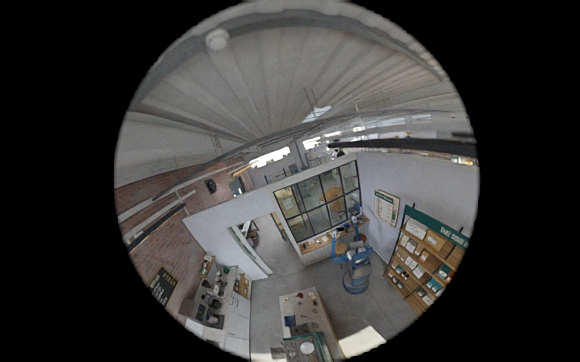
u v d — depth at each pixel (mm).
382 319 755
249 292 2050
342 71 867
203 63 309
